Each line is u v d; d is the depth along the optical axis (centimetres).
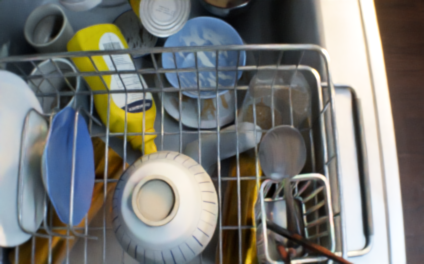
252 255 52.6
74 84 64.6
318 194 47.1
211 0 68.3
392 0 145.9
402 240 41.1
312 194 40.2
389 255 40.8
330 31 47.5
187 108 63.5
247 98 63.1
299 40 54.6
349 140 44.2
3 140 39.9
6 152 40.2
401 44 141.1
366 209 41.6
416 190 127.7
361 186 42.9
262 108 57.4
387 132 44.1
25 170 43.4
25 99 42.5
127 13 67.3
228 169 58.1
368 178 42.2
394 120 133.8
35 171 44.5
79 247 59.5
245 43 65.4
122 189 42.4
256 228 44.1
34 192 43.7
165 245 40.9
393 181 42.7
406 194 127.4
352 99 45.3
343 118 44.8
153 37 66.8
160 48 40.3
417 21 143.7
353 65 46.4
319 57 47.2
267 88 49.4
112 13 69.4
